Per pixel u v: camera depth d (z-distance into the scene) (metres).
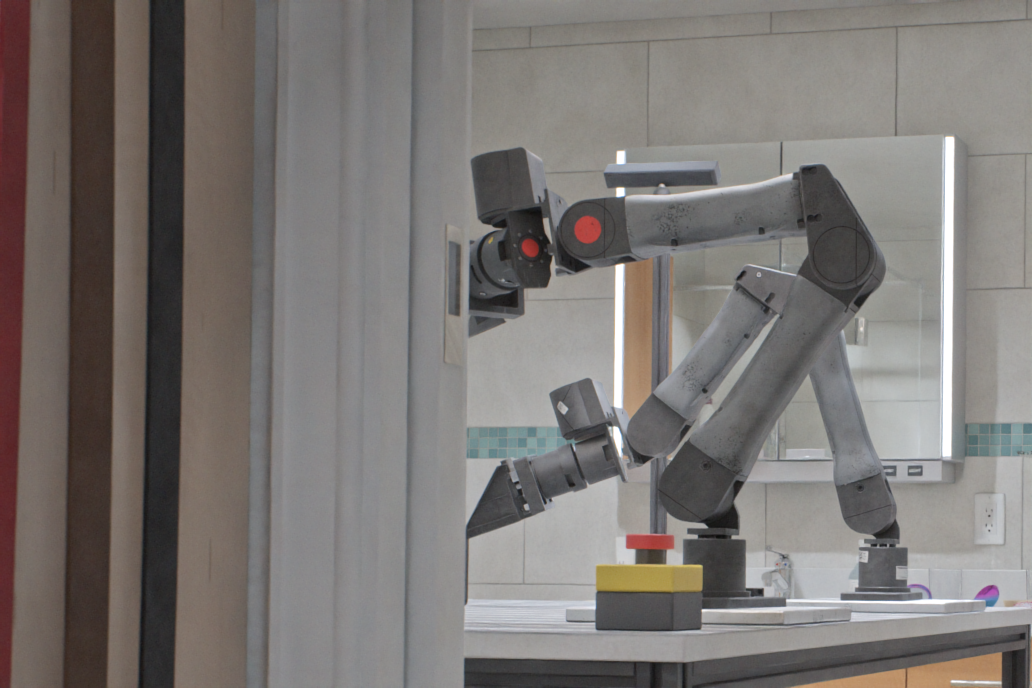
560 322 4.948
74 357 1.084
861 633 2.074
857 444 2.568
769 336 1.987
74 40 1.087
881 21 4.764
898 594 2.493
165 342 1.161
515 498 2.672
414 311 1.349
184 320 1.257
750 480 4.681
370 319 1.309
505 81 4.993
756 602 2.009
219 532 1.294
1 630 1.037
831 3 4.752
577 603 2.921
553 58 4.963
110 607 1.188
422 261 1.348
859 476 2.562
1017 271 4.676
